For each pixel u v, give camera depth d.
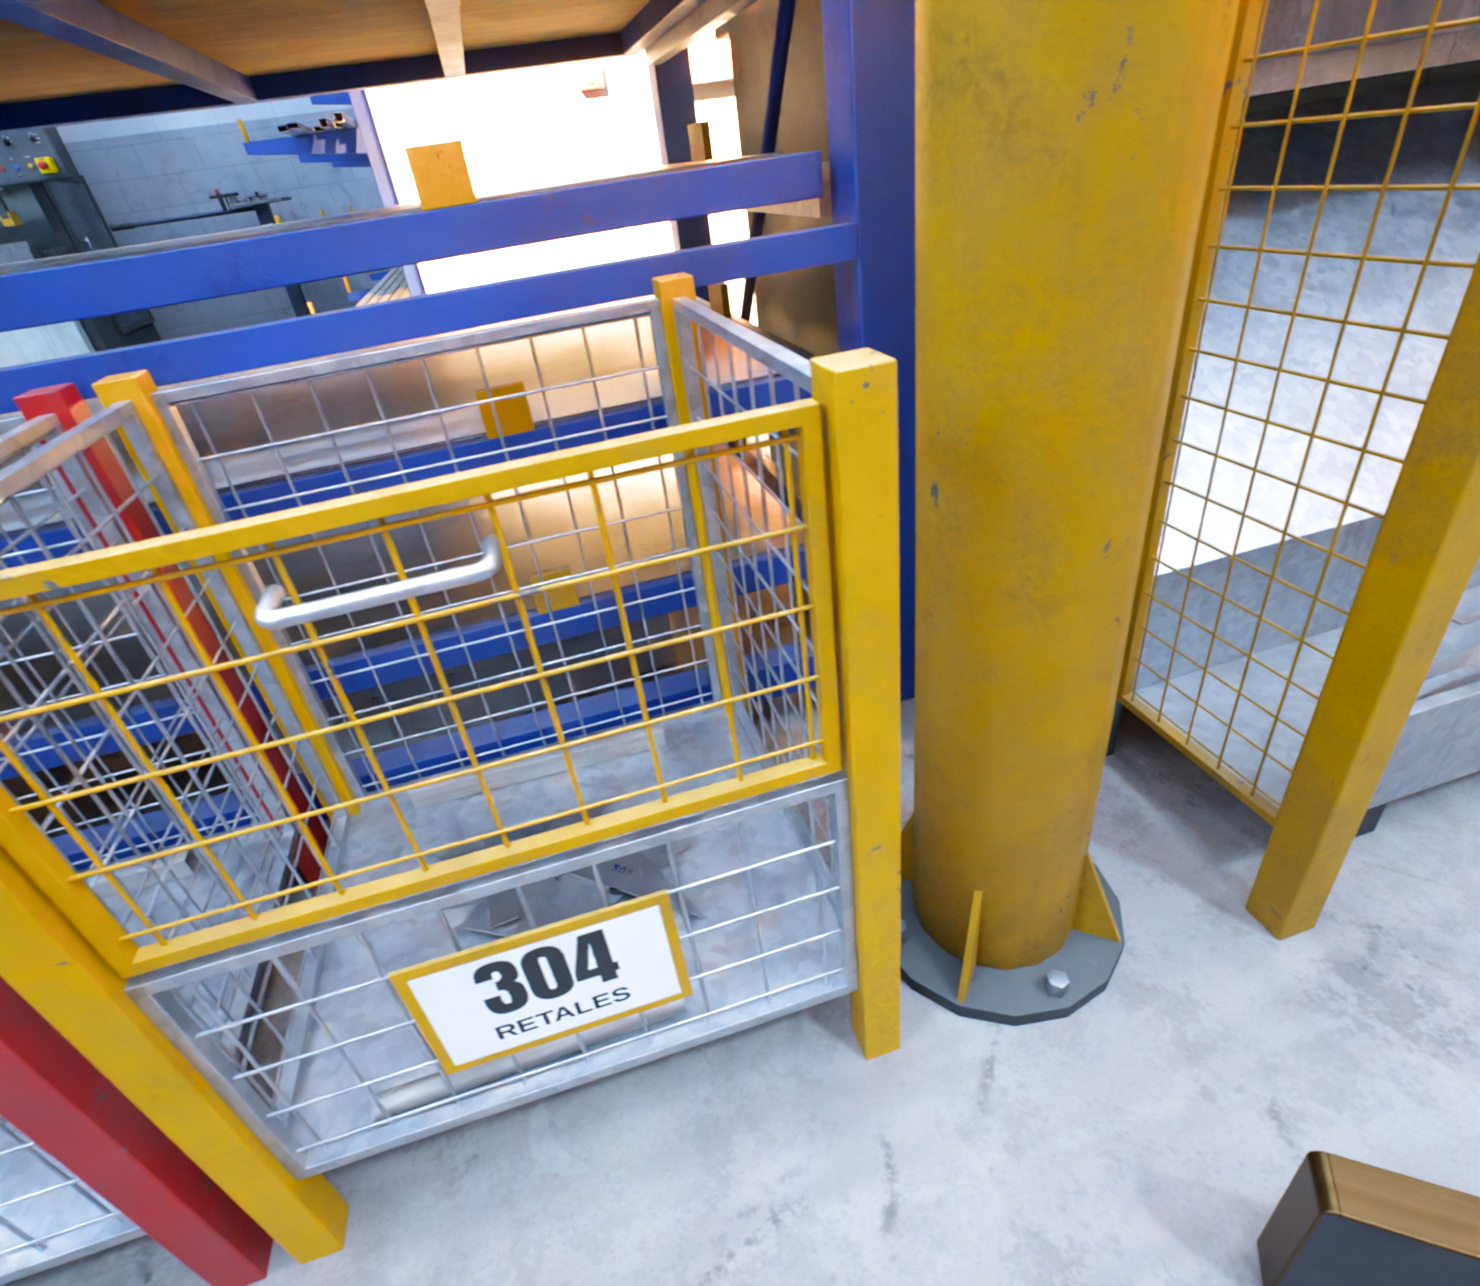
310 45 1.284
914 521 1.162
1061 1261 0.661
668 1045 0.737
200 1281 0.730
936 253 0.538
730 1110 0.801
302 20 1.112
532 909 0.894
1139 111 0.443
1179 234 0.492
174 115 5.528
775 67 1.119
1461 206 1.315
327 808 0.513
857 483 0.481
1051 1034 0.824
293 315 6.314
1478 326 0.553
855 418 0.460
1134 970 0.872
